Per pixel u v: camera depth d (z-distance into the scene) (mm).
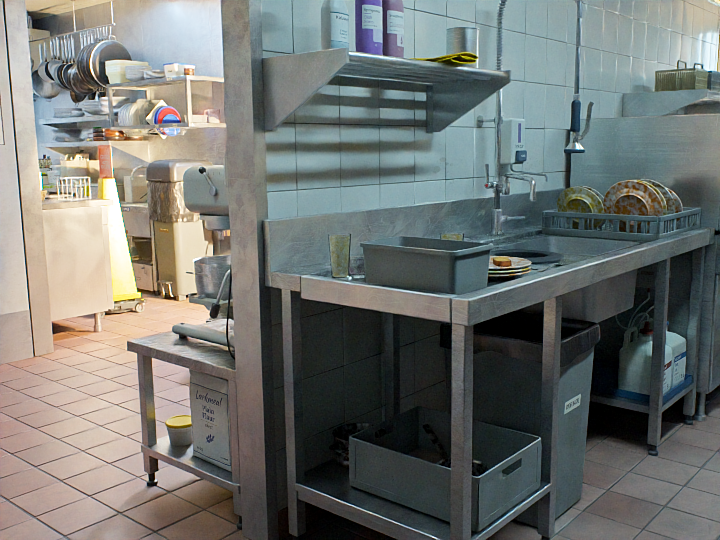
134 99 7352
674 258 3385
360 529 2496
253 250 2238
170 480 2886
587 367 2566
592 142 3561
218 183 2593
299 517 2360
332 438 2570
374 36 2170
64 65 7472
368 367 2683
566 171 3732
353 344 2607
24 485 2860
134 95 7343
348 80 2457
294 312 2255
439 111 2801
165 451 2757
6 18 4327
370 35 2160
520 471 2166
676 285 3395
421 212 2780
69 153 8051
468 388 1884
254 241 2230
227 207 2582
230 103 2218
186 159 6267
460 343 1859
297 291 2256
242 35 2146
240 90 2182
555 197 3592
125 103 7073
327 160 2418
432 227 2843
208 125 6306
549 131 3550
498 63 2974
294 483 2336
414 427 2534
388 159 2654
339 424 2596
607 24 3922
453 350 1876
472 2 2957
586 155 3588
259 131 2187
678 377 3274
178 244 6205
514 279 2151
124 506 2680
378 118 2591
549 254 2550
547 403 2277
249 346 2309
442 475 2062
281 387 2361
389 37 2248
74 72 7230
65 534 2488
